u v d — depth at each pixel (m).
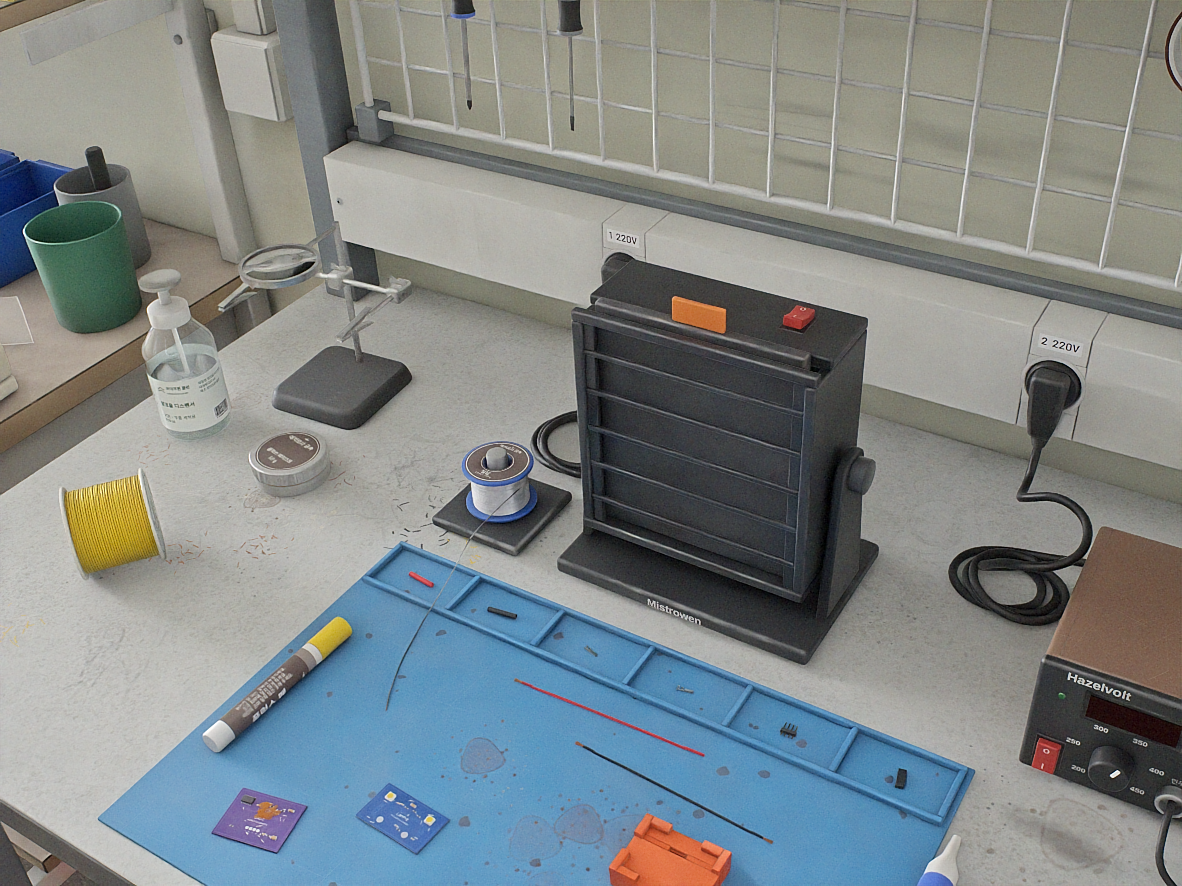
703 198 1.092
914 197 0.987
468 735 0.831
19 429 1.210
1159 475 1.000
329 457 1.088
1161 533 0.963
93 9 1.180
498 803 0.787
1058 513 0.987
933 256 0.961
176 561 0.988
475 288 1.297
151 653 0.908
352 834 0.773
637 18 1.033
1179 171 0.871
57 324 1.332
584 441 0.890
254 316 1.458
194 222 1.487
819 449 0.797
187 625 0.930
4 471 1.262
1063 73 0.878
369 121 1.171
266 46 1.224
